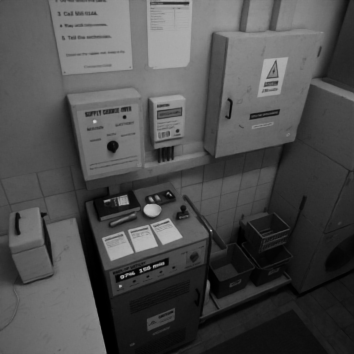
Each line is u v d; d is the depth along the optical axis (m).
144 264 1.303
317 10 1.575
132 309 1.449
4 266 1.338
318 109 1.699
